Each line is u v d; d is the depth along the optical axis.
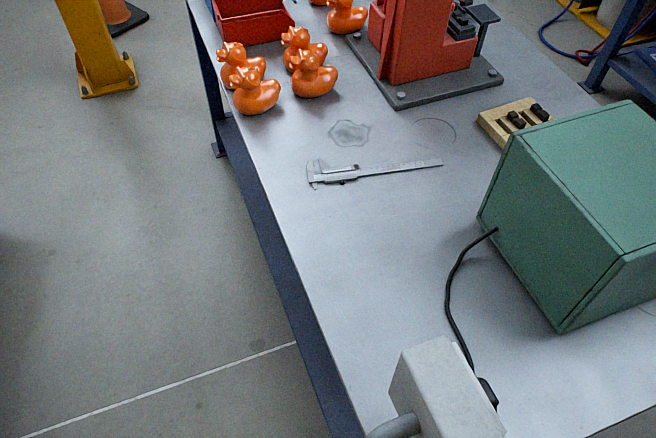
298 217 0.821
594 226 0.568
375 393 0.646
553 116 0.983
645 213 0.580
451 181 0.874
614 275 0.560
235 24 1.062
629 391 0.652
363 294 0.735
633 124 0.674
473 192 0.859
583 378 0.662
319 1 1.204
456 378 0.432
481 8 1.004
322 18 1.188
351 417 1.274
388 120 0.970
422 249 0.785
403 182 0.871
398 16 0.905
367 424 0.623
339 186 0.864
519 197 0.683
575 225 0.595
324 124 0.960
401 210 0.833
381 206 0.838
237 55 0.962
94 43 2.178
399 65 0.971
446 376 0.433
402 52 0.949
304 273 0.756
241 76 0.912
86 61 2.225
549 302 0.685
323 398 1.302
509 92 1.027
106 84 2.336
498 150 0.923
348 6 1.100
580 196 0.594
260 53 1.099
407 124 0.963
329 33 1.150
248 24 1.072
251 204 1.698
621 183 0.608
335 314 0.714
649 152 0.641
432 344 0.450
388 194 0.854
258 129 0.949
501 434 0.404
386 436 0.448
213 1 1.087
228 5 1.126
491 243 0.794
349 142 0.931
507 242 0.741
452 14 0.992
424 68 1.001
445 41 0.983
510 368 0.669
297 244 0.788
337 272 0.757
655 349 0.688
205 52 1.719
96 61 2.242
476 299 0.732
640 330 0.706
